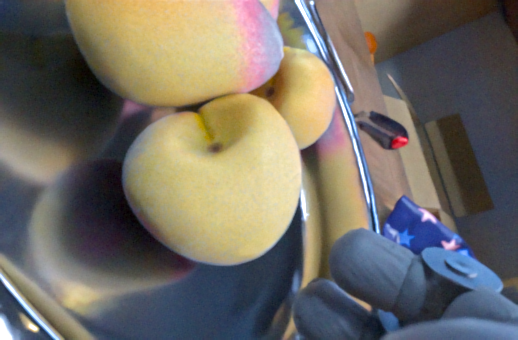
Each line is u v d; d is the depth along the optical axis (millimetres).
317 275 268
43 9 181
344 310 93
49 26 181
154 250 188
